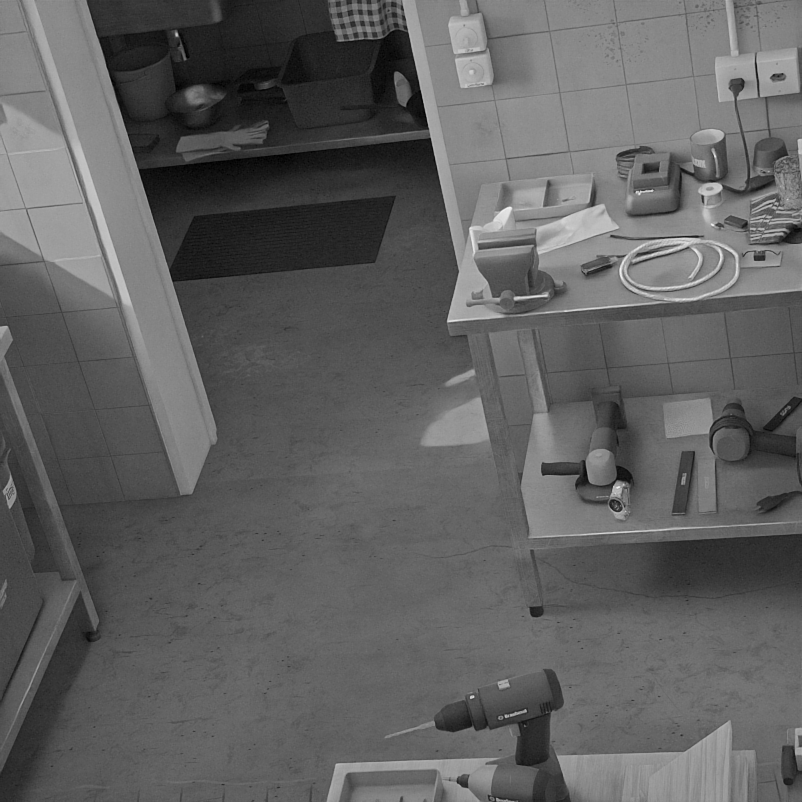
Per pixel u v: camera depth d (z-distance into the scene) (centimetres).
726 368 516.5
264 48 733.6
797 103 473.6
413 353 603.8
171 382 557.7
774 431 497.0
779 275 436.0
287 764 470.9
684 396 516.3
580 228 467.8
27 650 491.4
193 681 501.4
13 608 487.8
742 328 509.3
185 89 719.6
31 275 532.7
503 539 522.9
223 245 680.4
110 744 488.8
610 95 479.3
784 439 482.6
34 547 561.1
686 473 489.4
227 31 732.1
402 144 716.5
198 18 672.4
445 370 592.9
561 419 518.6
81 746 490.3
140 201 543.0
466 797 337.0
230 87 734.4
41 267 530.8
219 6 670.1
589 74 477.1
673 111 479.2
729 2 461.5
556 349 521.0
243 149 691.4
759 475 484.1
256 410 595.3
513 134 488.7
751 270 439.9
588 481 493.2
